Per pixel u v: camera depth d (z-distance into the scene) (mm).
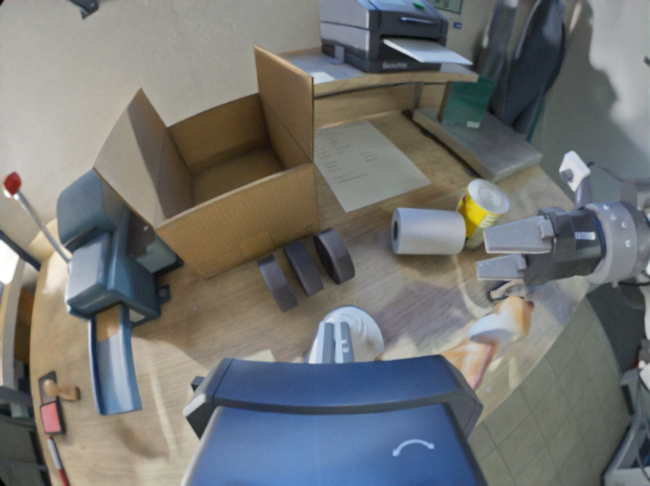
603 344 883
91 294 208
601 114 592
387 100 615
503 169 437
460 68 368
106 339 223
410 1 244
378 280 356
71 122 260
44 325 273
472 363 164
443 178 482
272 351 299
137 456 183
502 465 655
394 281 354
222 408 61
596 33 331
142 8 194
